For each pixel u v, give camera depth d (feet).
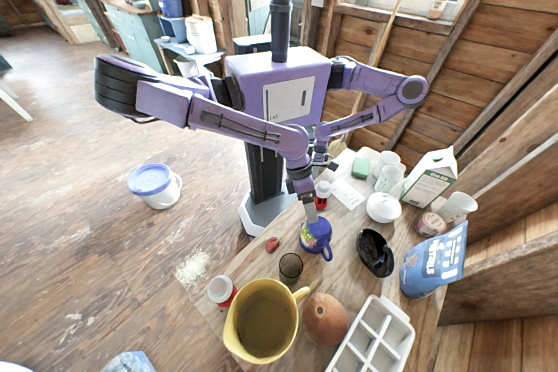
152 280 4.235
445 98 4.686
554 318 1.501
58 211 5.186
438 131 5.168
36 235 4.752
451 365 2.052
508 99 3.706
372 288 1.924
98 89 1.056
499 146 3.183
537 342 1.504
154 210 5.329
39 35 13.889
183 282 4.235
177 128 7.696
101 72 1.016
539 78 3.251
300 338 1.653
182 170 6.301
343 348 1.524
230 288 1.587
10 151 6.512
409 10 4.163
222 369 3.396
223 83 1.988
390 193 2.700
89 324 3.710
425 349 1.642
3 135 7.002
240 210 4.635
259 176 3.995
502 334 1.775
